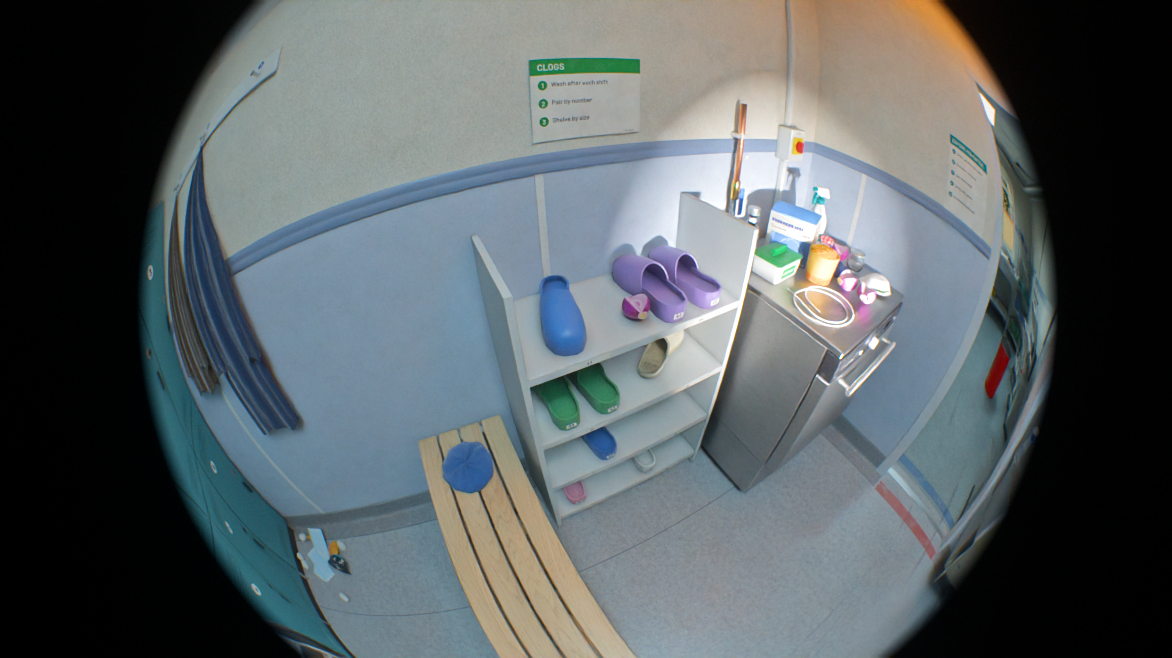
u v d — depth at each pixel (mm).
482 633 859
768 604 913
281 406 729
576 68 762
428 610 899
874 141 1023
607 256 1115
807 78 1100
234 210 485
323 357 814
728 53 910
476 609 660
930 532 807
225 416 637
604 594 1047
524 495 977
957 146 615
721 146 1086
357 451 1020
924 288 998
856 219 1240
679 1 750
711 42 866
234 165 425
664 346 1234
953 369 876
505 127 775
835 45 953
